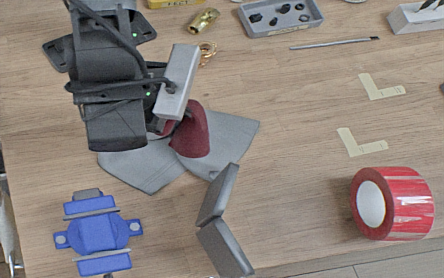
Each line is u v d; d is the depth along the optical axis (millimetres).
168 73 504
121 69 453
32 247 756
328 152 797
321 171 785
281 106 831
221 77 857
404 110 820
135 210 772
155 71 520
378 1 905
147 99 592
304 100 834
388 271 1560
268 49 875
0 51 894
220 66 865
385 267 1565
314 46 869
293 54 869
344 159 791
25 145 821
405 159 787
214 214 614
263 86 847
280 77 852
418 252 1579
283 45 877
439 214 752
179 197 777
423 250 1581
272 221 757
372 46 869
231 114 829
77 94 494
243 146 803
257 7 903
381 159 789
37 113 843
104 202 676
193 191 780
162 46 885
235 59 869
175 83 500
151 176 785
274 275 1569
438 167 780
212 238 653
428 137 800
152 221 764
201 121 716
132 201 778
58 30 907
